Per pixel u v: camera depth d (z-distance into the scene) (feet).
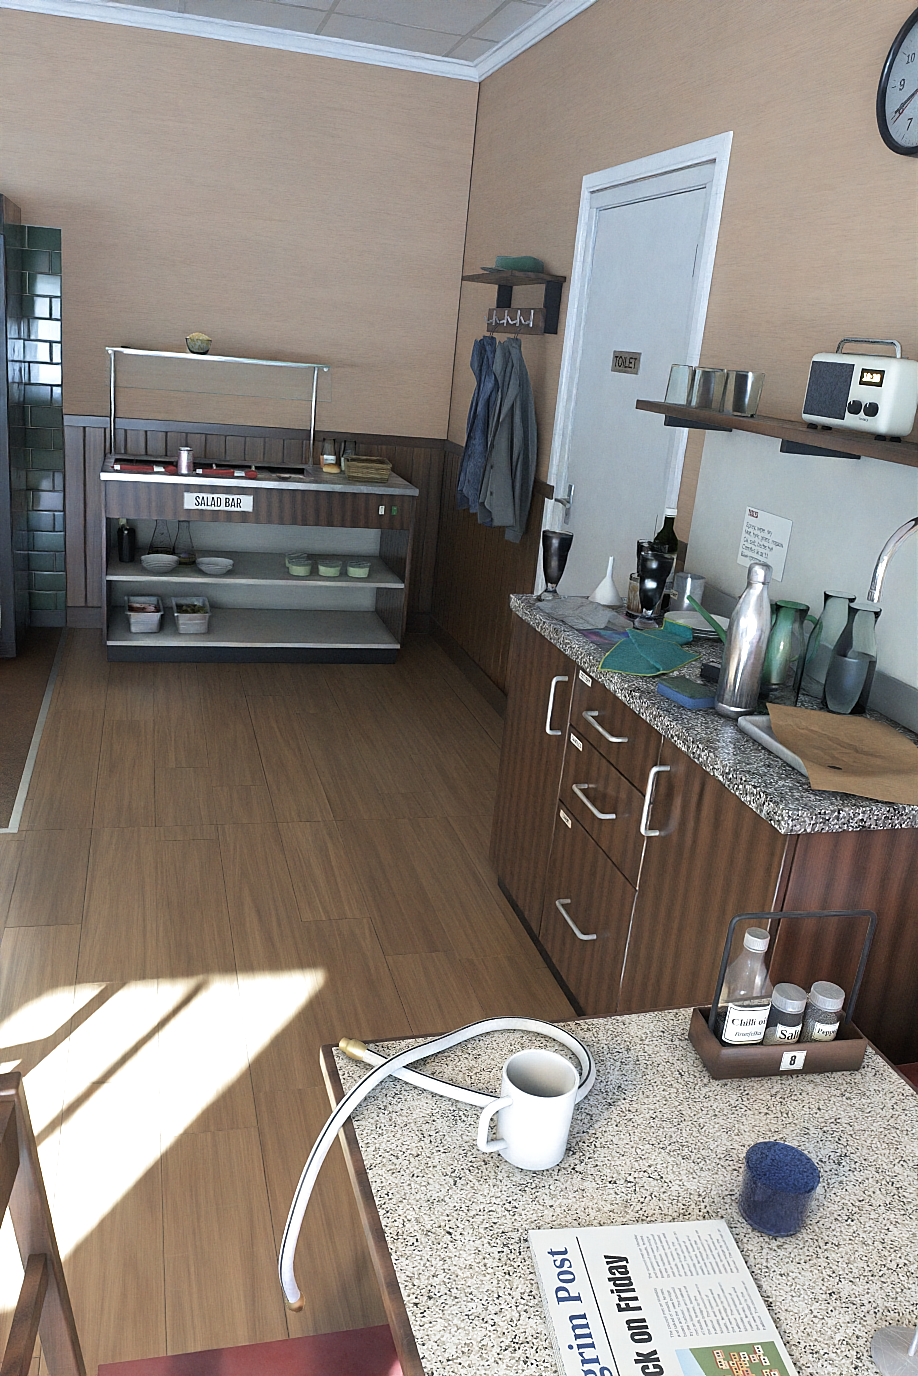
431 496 18.140
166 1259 5.796
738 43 8.952
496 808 9.955
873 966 5.883
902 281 7.008
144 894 9.505
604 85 11.665
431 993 8.499
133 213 15.439
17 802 10.970
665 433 10.400
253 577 15.800
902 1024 6.115
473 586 16.414
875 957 5.863
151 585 17.267
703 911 6.226
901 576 6.896
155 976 8.338
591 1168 3.534
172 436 16.642
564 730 8.331
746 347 8.897
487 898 10.058
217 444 16.874
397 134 16.078
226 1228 6.050
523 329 13.402
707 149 9.376
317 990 8.384
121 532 15.750
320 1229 6.115
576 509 12.582
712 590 9.191
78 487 16.500
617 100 11.338
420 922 9.525
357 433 17.376
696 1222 3.305
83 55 14.577
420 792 12.261
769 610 6.409
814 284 7.962
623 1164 3.565
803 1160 3.656
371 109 15.857
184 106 15.150
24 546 16.030
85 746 12.569
